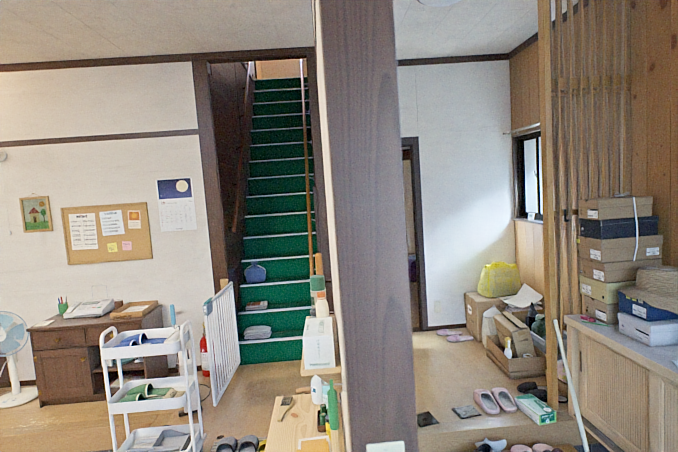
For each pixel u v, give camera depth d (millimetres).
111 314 3211
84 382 3166
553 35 3291
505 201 4178
